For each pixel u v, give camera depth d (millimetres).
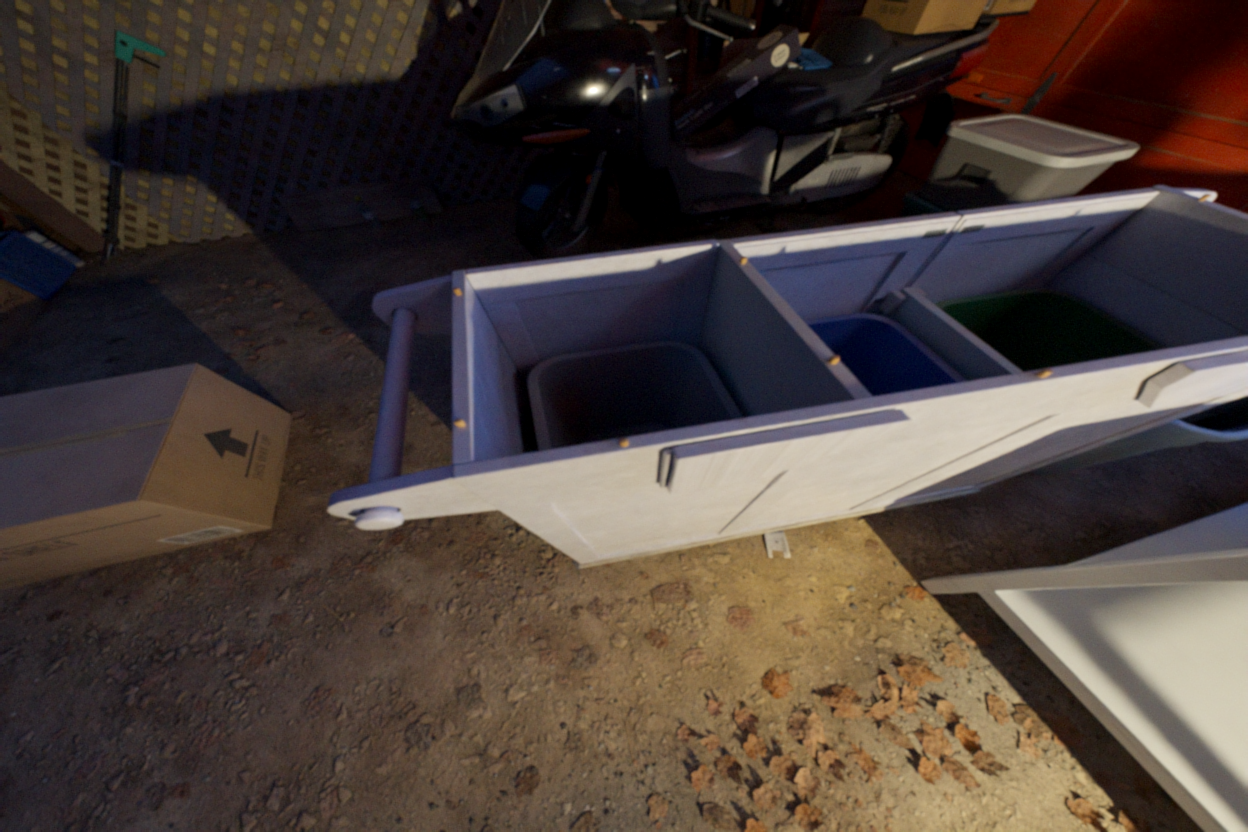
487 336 538
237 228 2357
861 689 892
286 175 2219
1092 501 1155
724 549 1100
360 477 1282
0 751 870
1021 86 1969
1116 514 1128
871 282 675
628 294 598
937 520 1129
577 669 931
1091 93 1772
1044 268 725
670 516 651
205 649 984
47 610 1055
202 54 1787
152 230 2291
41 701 926
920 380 663
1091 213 612
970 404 386
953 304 727
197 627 1016
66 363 1693
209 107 1924
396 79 2018
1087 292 720
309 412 1475
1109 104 1734
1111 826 746
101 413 1038
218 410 1159
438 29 1915
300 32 1822
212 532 1109
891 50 1479
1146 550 855
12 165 1925
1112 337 682
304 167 2212
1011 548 1077
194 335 1789
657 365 723
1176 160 1637
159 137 1962
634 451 335
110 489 890
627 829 766
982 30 1609
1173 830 740
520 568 1085
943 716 849
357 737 865
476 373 422
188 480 995
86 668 965
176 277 2119
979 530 1111
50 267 2170
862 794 785
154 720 894
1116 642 750
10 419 1035
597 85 1256
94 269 2197
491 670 937
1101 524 1111
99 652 987
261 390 1559
